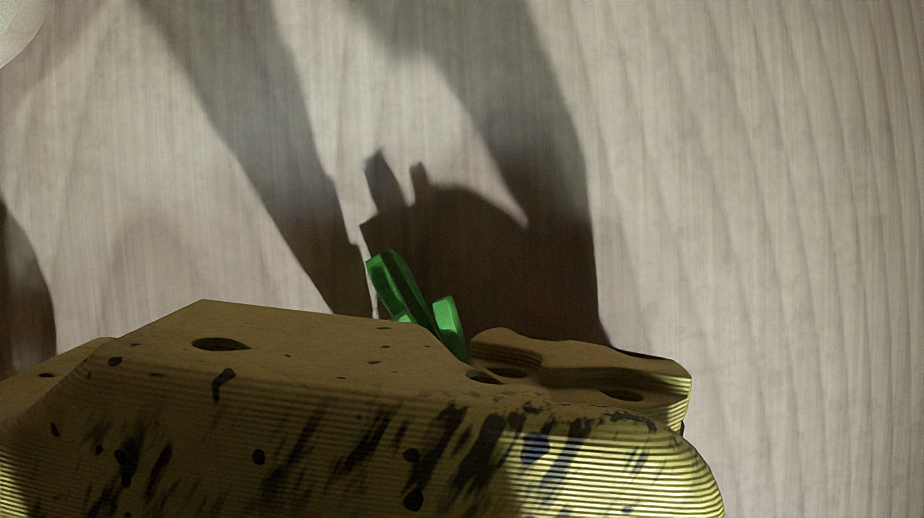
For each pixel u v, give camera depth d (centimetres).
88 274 14.6
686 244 15.1
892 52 14.9
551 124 14.7
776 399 15.6
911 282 15.5
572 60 14.6
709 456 15.7
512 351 6.3
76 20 14.0
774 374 15.5
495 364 6.2
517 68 14.6
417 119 14.6
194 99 14.3
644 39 14.6
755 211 15.1
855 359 15.6
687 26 14.6
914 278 15.5
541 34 14.5
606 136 14.8
